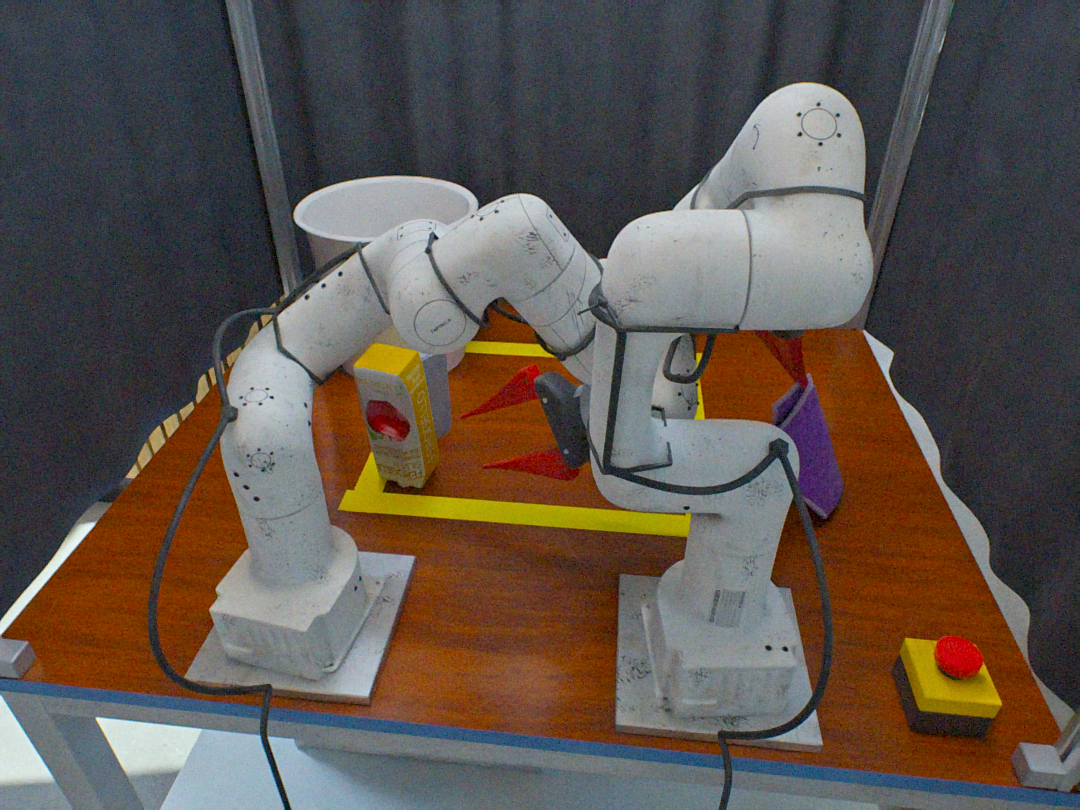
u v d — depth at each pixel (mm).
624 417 563
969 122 1033
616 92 1247
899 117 1190
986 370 941
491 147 1338
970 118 1032
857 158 491
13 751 1475
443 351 652
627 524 972
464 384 1244
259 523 711
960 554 928
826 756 713
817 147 485
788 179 489
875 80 1208
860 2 1149
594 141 1295
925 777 696
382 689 773
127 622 844
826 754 715
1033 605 846
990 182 982
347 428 1144
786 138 493
